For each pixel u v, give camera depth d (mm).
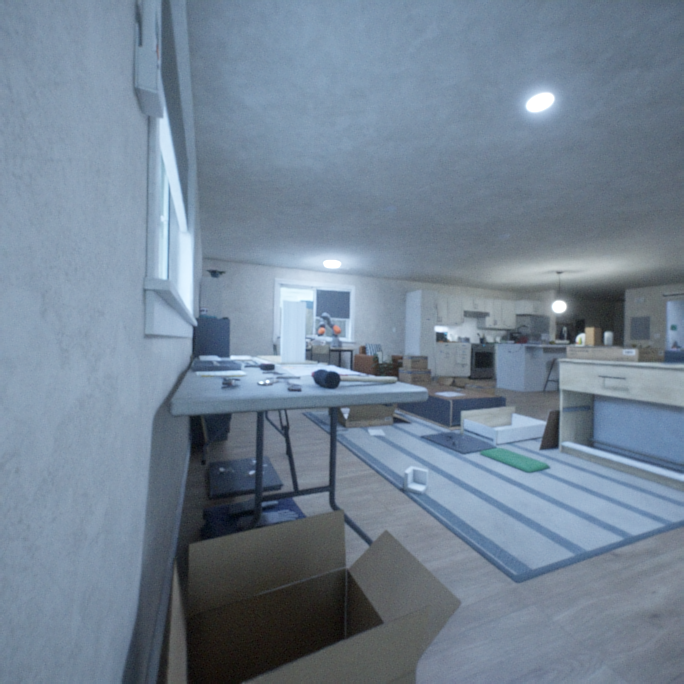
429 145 2566
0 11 191
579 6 1514
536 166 2839
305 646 843
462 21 1587
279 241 5132
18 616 222
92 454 355
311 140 2535
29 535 232
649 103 2100
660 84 1950
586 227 4263
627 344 8682
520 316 9011
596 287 8520
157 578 922
